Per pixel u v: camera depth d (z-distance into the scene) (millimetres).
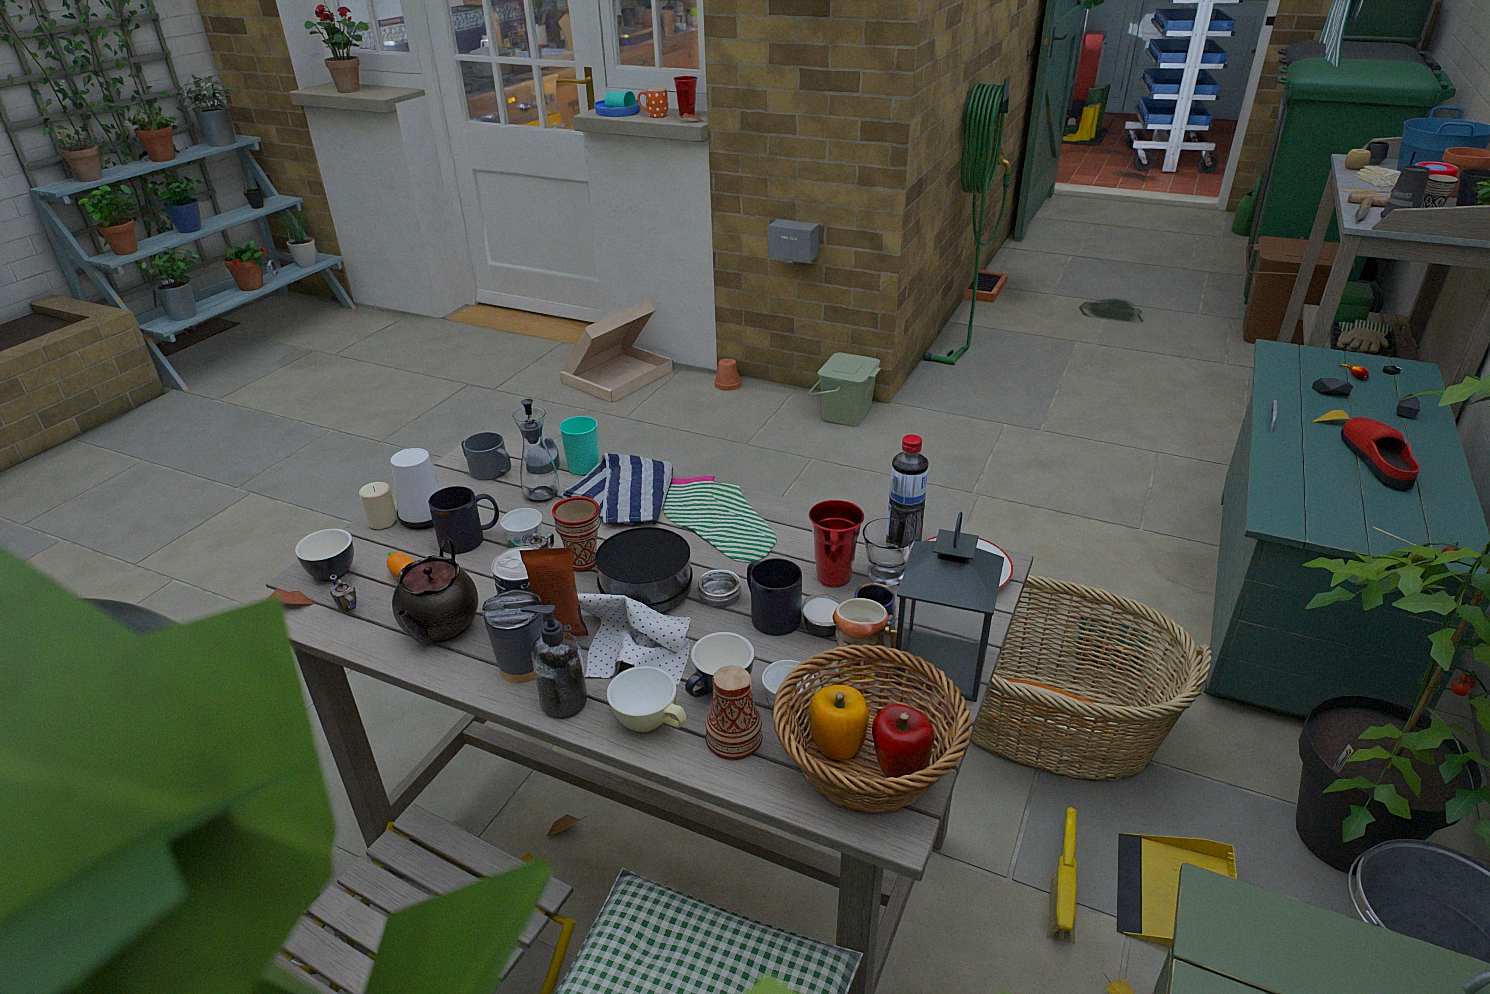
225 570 2936
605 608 1512
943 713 1301
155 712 249
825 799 1252
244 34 4190
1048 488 3215
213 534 3100
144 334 3908
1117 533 2993
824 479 3294
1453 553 1607
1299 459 2325
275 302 4796
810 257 3481
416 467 1731
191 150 4207
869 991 1491
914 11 2994
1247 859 2010
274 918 229
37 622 244
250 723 265
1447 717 2328
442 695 1430
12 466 3487
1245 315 4242
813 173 3402
